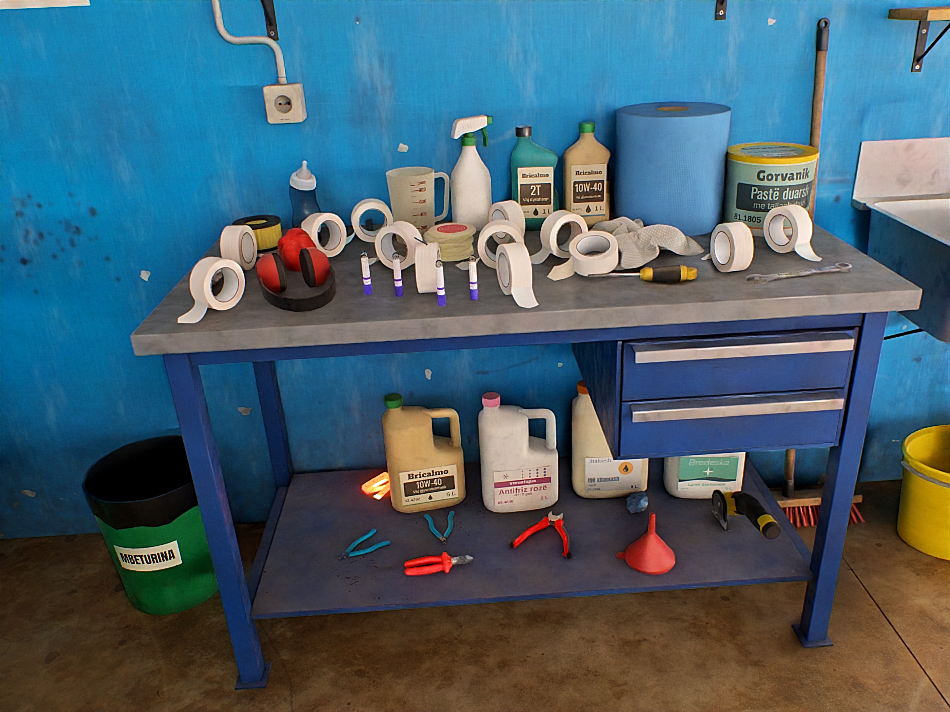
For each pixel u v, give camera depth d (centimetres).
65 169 184.4
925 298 172.6
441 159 188.2
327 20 173.9
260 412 214.5
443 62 179.0
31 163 183.4
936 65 185.3
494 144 187.4
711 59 181.9
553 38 178.1
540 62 180.1
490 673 175.1
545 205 179.5
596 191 179.0
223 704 170.4
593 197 179.6
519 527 192.7
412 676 175.2
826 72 184.6
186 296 150.9
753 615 187.9
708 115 162.8
